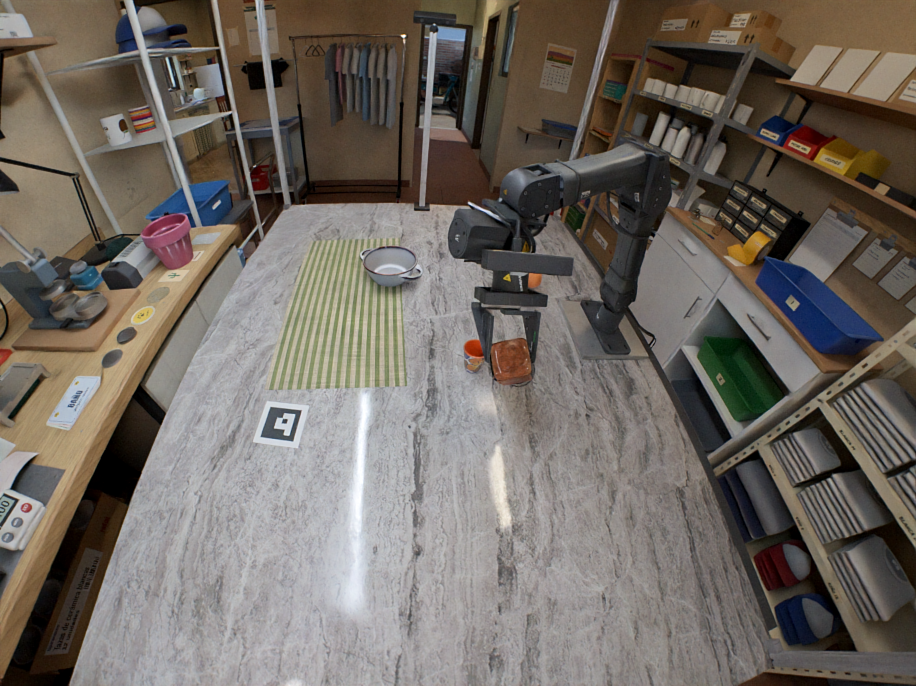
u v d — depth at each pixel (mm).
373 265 851
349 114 2753
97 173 821
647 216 502
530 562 436
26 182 577
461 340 732
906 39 525
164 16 3072
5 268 457
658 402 661
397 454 542
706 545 447
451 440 569
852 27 665
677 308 1437
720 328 1349
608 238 2293
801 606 784
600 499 508
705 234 1255
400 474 519
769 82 1070
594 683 317
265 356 652
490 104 3561
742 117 1127
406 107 2755
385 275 769
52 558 313
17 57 460
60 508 344
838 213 880
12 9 387
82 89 674
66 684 536
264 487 473
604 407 642
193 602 337
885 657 183
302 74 2397
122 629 288
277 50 2194
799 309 810
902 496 519
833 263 931
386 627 361
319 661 320
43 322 555
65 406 453
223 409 556
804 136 894
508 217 420
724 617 363
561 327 794
